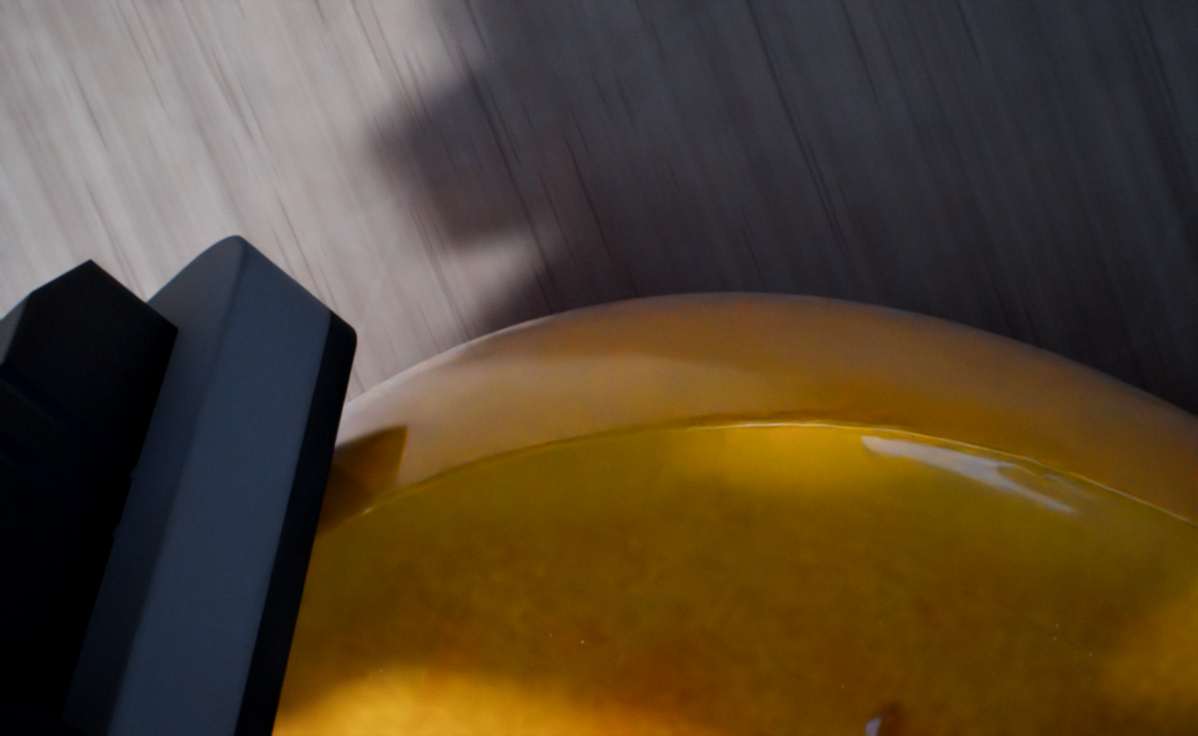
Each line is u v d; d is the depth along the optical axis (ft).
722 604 0.431
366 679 0.437
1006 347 0.462
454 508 0.428
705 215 0.534
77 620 0.389
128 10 0.527
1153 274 0.534
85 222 0.539
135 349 0.436
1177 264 0.533
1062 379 0.454
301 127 0.532
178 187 0.536
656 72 0.527
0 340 0.420
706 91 0.527
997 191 0.530
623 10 0.524
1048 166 0.529
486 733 0.438
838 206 0.532
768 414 0.425
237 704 0.380
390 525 0.429
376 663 0.436
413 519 0.429
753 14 0.523
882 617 0.430
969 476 0.426
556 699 0.436
